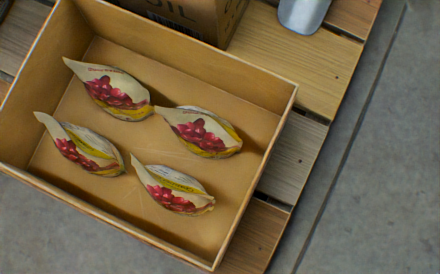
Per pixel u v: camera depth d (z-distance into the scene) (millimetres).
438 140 1104
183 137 901
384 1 1158
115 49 1041
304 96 1017
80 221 1104
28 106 911
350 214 1086
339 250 1076
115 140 1012
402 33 1145
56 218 1107
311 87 1019
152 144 1008
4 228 1107
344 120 1118
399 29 1148
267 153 800
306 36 1036
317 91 1017
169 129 1012
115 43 1042
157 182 847
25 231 1104
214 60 876
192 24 911
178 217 985
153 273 1082
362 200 1090
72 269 1088
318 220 1091
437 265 1062
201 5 818
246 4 1031
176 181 855
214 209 985
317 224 1088
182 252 846
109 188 998
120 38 994
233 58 826
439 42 1139
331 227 1084
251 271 968
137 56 1037
